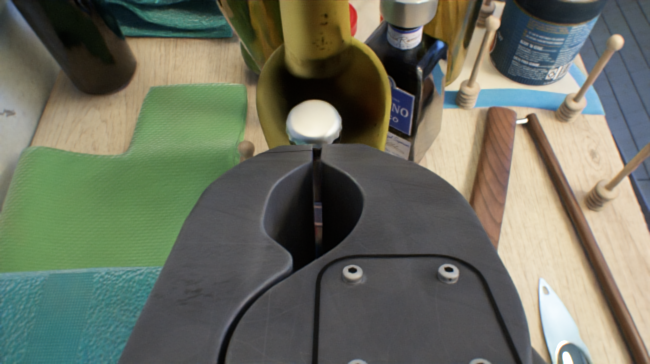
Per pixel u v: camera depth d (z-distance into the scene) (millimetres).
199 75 513
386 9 308
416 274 80
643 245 391
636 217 404
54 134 481
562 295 373
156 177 432
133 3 512
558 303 367
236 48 532
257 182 114
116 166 439
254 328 69
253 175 119
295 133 170
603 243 394
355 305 74
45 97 516
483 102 475
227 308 73
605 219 405
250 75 510
